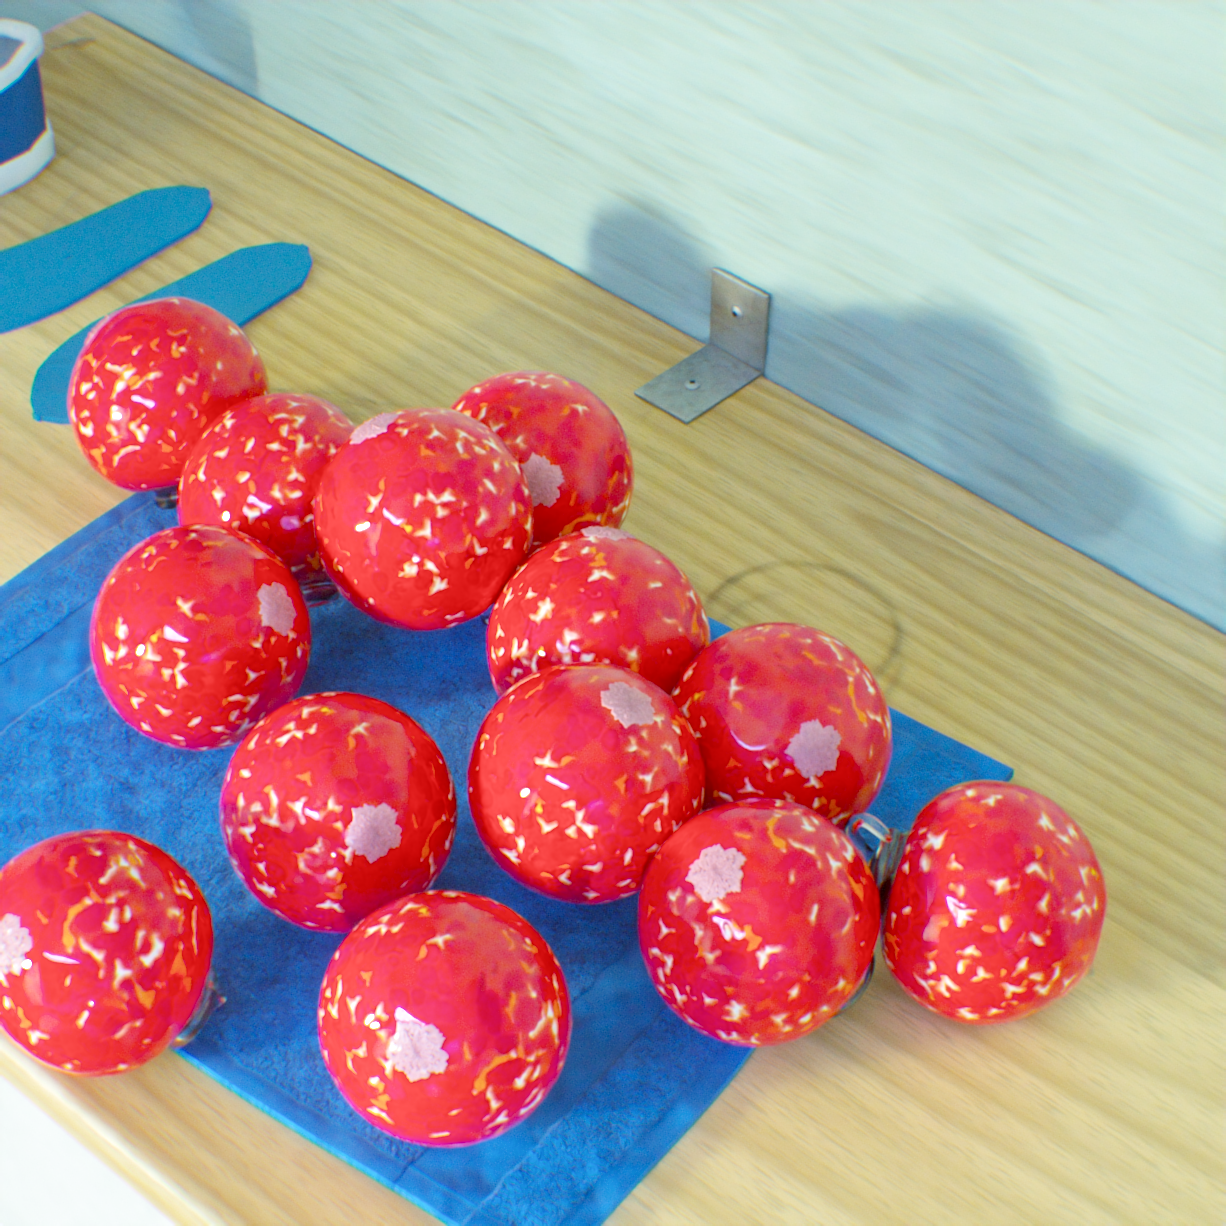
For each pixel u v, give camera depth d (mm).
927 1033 1016
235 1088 988
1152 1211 958
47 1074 993
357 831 985
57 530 1207
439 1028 916
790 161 1225
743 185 1251
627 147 1290
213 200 1390
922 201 1183
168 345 1164
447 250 1361
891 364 1240
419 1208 956
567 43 1285
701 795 1014
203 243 1363
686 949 962
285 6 1411
